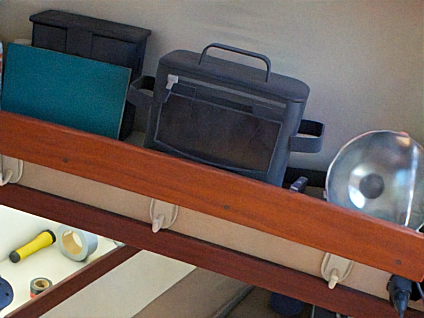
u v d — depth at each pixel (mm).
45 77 1045
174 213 1065
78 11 1081
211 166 960
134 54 1009
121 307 1899
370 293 1024
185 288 2167
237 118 894
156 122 951
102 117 1048
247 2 978
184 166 938
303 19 964
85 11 1077
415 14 896
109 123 1049
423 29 905
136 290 1957
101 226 1117
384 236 890
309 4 946
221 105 893
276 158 919
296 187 963
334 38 964
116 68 1001
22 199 1141
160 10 1034
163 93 877
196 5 1009
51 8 1094
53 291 1615
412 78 956
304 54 996
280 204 920
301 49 993
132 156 958
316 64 999
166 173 955
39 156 1014
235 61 1044
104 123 1052
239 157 928
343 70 989
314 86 1022
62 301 1682
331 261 1011
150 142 976
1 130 1009
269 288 1072
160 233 1083
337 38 962
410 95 972
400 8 899
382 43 941
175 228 1083
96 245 1800
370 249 910
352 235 908
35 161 1022
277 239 1028
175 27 1043
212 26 1021
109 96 1027
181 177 950
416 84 959
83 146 976
